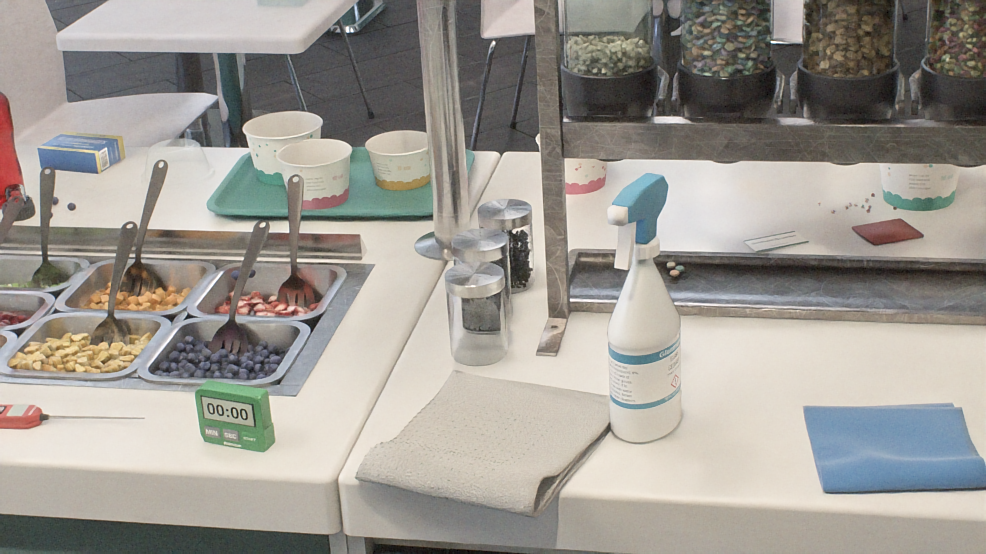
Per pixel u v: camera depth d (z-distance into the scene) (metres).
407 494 1.666
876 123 1.811
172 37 3.608
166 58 6.086
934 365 1.819
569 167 2.309
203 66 5.967
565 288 1.950
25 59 4.085
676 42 4.659
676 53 4.672
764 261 2.074
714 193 2.306
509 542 1.667
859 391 1.776
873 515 1.573
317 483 1.682
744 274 2.052
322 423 1.779
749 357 1.861
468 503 1.607
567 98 1.921
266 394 1.718
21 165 2.572
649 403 1.682
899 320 1.912
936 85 1.826
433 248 2.174
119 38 3.636
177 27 3.661
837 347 1.870
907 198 2.205
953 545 1.570
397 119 5.317
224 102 3.928
